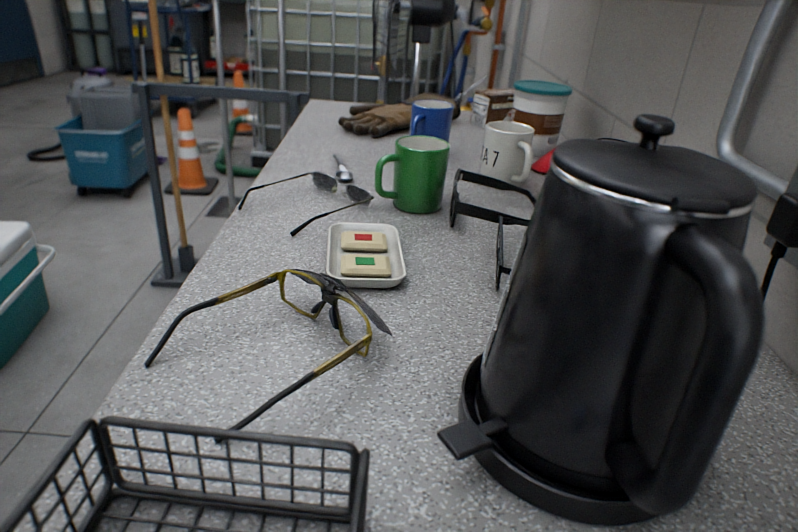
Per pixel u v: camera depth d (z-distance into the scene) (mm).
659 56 823
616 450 329
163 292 2227
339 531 337
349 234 682
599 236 298
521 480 359
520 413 360
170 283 2253
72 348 1872
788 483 391
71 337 1925
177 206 2180
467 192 887
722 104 656
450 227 758
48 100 4963
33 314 1941
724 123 605
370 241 668
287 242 683
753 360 231
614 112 985
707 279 243
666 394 320
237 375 458
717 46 672
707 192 278
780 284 540
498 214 723
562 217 315
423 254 679
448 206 827
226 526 331
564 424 340
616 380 317
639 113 884
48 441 1504
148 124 1949
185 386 442
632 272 294
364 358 488
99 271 2338
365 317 469
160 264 2427
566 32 1288
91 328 1981
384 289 597
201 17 6003
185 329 510
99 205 2946
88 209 2891
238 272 609
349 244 659
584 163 307
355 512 271
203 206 3025
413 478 376
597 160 308
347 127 1148
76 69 6258
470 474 383
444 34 3240
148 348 481
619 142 344
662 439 336
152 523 327
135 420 313
